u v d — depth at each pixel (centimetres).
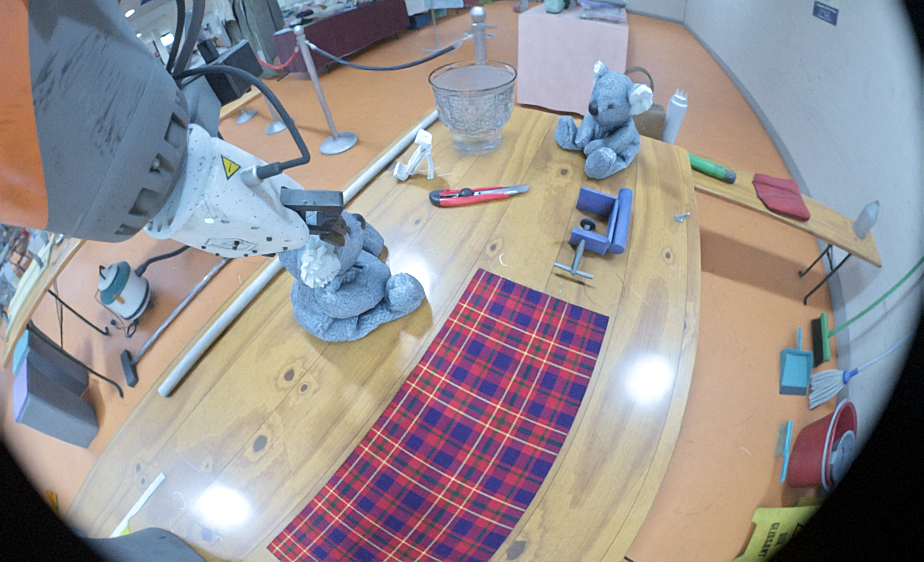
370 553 13.2
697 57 312.3
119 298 93.8
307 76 388.7
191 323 112.2
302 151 14.1
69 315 103.4
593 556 9.6
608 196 41.1
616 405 23.4
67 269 145.7
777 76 141.0
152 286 131.3
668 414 20.1
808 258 73.8
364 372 31.5
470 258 42.9
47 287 42.4
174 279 135.4
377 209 53.5
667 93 226.6
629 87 42.6
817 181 85.3
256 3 329.3
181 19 9.3
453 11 642.8
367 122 242.1
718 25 285.9
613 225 38.0
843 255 48.2
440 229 48.0
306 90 339.0
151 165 8.5
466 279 40.3
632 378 25.2
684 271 33.5
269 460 21.8
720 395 56.4
